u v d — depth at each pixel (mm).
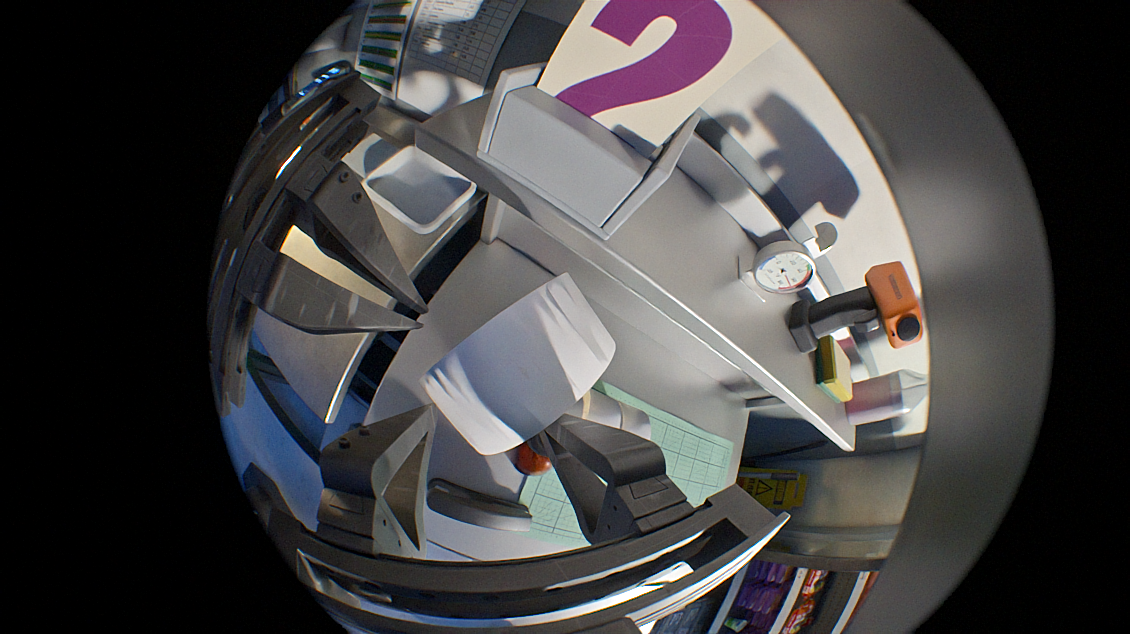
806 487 1220
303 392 130
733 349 198
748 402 654
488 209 331
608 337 141
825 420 276
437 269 421
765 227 262
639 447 78
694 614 634
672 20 55
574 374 108
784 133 191
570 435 91
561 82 92
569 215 143
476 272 383
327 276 185
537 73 89
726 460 553
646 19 56
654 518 58
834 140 169
